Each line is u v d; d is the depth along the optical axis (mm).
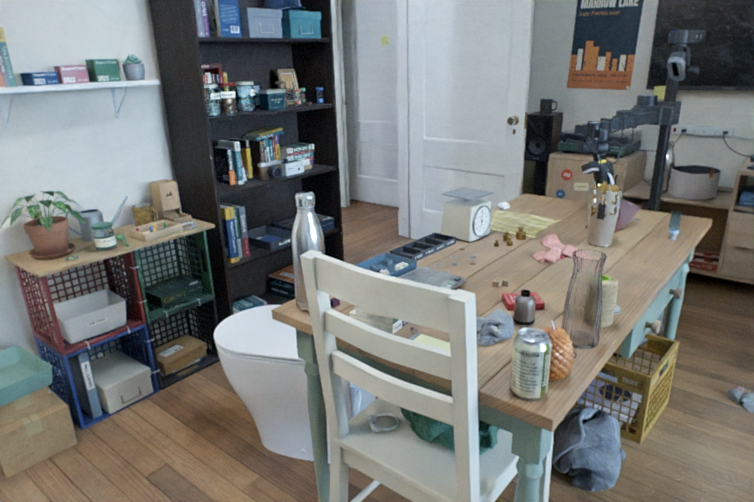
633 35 3469
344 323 1157
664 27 3277
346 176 5096
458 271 1604
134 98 2362
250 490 1803
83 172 2259
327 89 2833
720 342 2625
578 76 3749
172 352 2498
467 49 3483
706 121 3352
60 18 2083
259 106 2689
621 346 1347
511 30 3251
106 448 2022
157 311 2343
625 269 1582
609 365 1957
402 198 4225
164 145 2512
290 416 1850
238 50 2664
